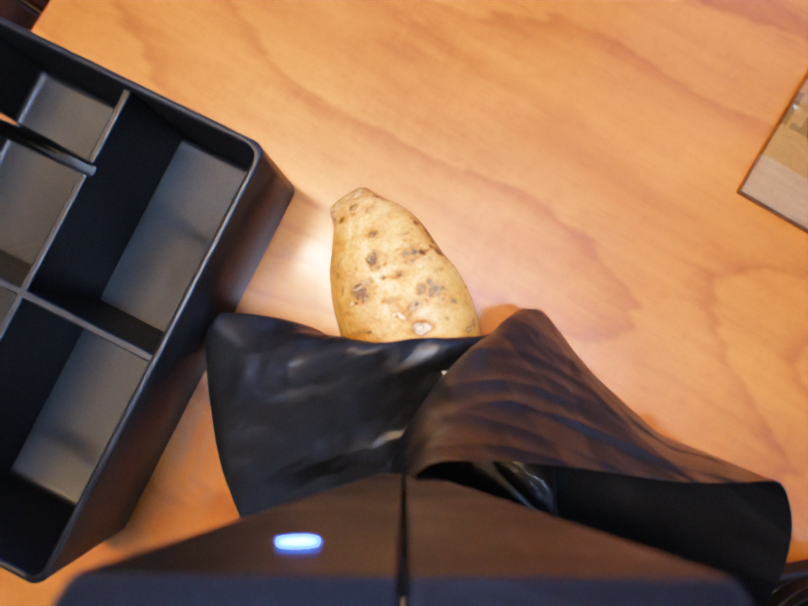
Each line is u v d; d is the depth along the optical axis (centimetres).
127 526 25.0
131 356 25.0
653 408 24.7
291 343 20.5
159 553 5.1
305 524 6.5
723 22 25.5
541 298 25.1
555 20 25.7
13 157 25.6
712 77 25.4
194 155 25.4
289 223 25.5
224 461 21.9
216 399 21.8
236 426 21.3
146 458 23.2
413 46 25.8
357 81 25.8
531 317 19.8
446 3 25.9
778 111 25.2
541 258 25.2
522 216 25.3
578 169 25.3
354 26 26.0
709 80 25.4
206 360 22.3
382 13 26.0
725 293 24.9
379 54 25.9
